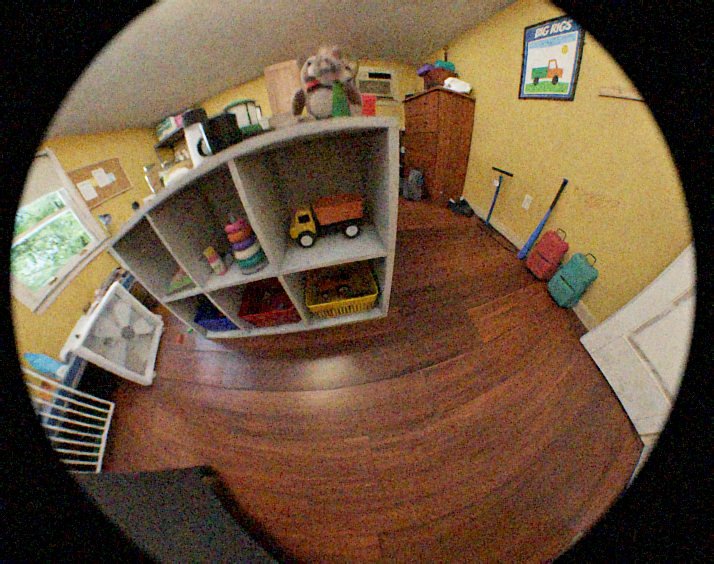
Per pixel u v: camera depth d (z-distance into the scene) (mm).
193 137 194
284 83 899
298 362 606
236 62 531
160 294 417
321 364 597
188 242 375
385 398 486
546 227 660
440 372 519
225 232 590
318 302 779
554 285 567
